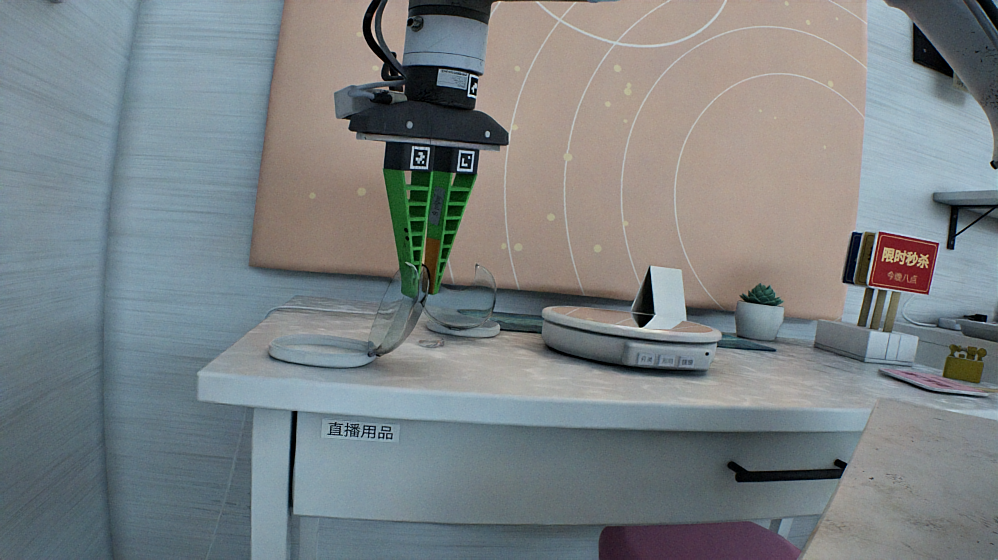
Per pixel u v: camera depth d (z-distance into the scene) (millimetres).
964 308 1278
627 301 1152
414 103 415
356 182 998
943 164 1210
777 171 1078
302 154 961
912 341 782
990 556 130
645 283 822
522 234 1039
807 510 510
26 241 734
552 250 1047
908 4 272
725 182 1065
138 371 1058
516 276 1049
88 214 921
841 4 1044
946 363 703
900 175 1196
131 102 984
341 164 983
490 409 420
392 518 457
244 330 1072
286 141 959
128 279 1031
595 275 1062
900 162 1192
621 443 472
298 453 441
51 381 842
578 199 1039
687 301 1089
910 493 183
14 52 618
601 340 572
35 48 663
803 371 649
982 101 263
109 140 956
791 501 505
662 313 824
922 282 777
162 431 1080
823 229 1110
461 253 1019
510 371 505
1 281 681
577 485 472
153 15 963
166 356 1061
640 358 545
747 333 948
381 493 453
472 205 1009
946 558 131
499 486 464
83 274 930
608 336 569
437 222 484
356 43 954
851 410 463
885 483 193
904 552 137
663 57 1019
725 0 1013
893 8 1135
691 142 1048
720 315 1183
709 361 558
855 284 816
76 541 930
